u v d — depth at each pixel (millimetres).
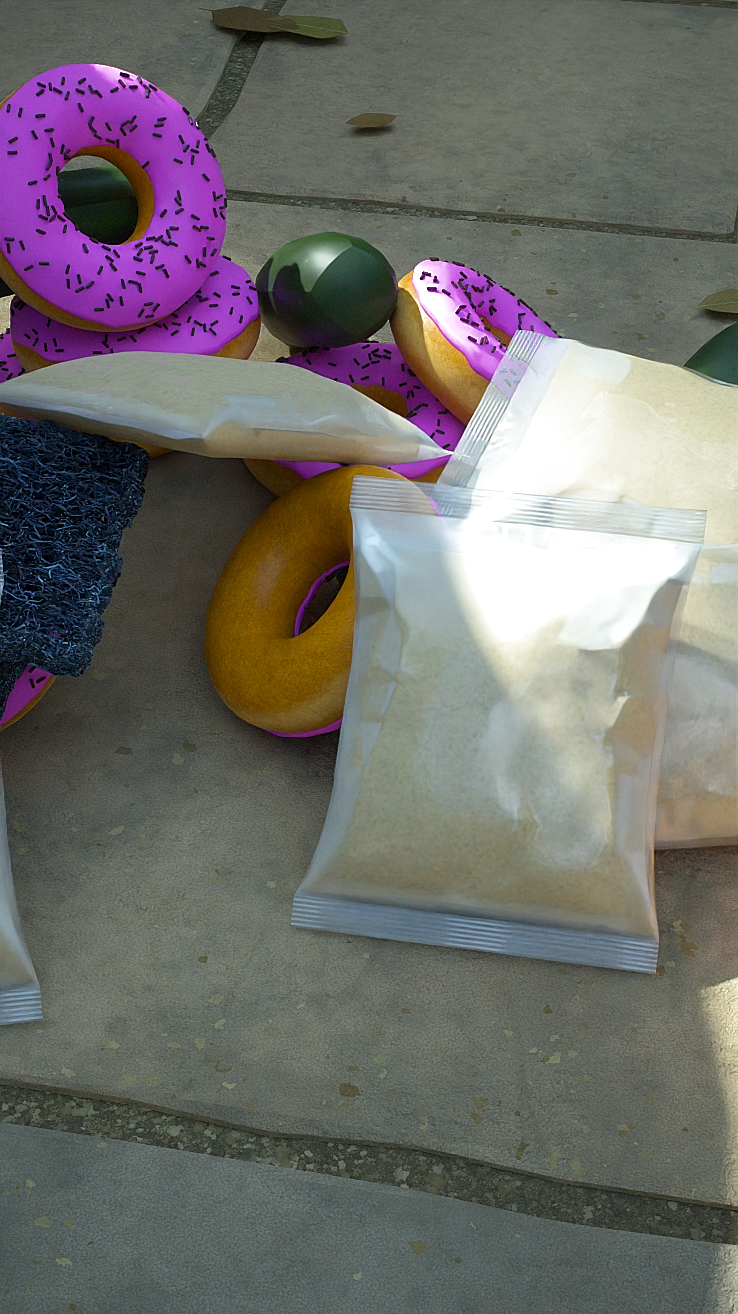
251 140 1192
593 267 1078
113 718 813
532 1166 656
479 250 1092
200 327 892
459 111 1219
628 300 1053
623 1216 645
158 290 866
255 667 774
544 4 1335
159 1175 651
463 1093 676
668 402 829
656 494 800
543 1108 671
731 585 752
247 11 1314
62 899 739
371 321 887
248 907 737
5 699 753
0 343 959
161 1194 645
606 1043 691
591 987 709
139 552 894
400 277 1071
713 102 1226
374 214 1122
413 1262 627
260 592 805
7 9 1328
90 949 721
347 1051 688
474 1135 663
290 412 774
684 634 743
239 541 820
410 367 900
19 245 840
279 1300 617
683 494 799
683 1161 656
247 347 910
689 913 735
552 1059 686
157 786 783
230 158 1175
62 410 777
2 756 796
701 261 1083
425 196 1140
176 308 877
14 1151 657
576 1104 672
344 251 882
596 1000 705
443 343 881
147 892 742
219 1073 681
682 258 1086
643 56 1275
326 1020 698
